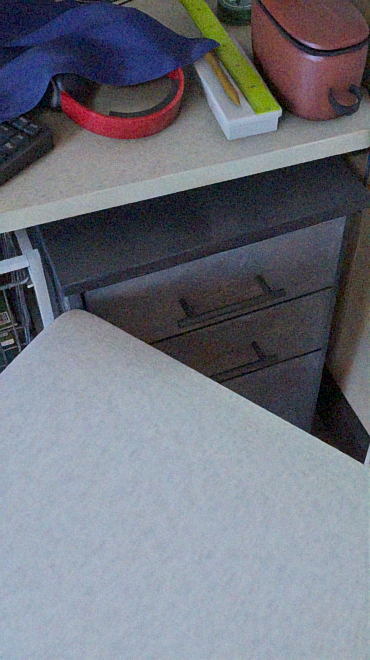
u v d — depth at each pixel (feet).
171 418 2.771
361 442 4.742
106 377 2.888
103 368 2.918
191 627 2.307
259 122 3.309
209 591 2.372
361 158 3.849
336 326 4.726
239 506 2.547
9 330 3.914
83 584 2.394
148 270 3.235
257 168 3.322
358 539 2.481
